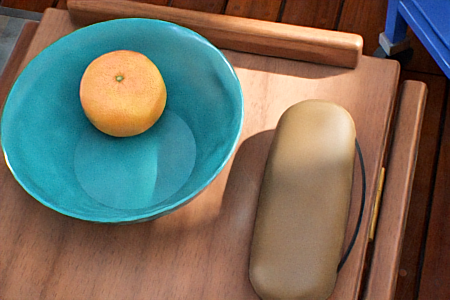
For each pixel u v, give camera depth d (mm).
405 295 1426
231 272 657
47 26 789
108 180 698
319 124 670
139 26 708
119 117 667
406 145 729
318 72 745
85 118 724
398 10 1492
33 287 661
